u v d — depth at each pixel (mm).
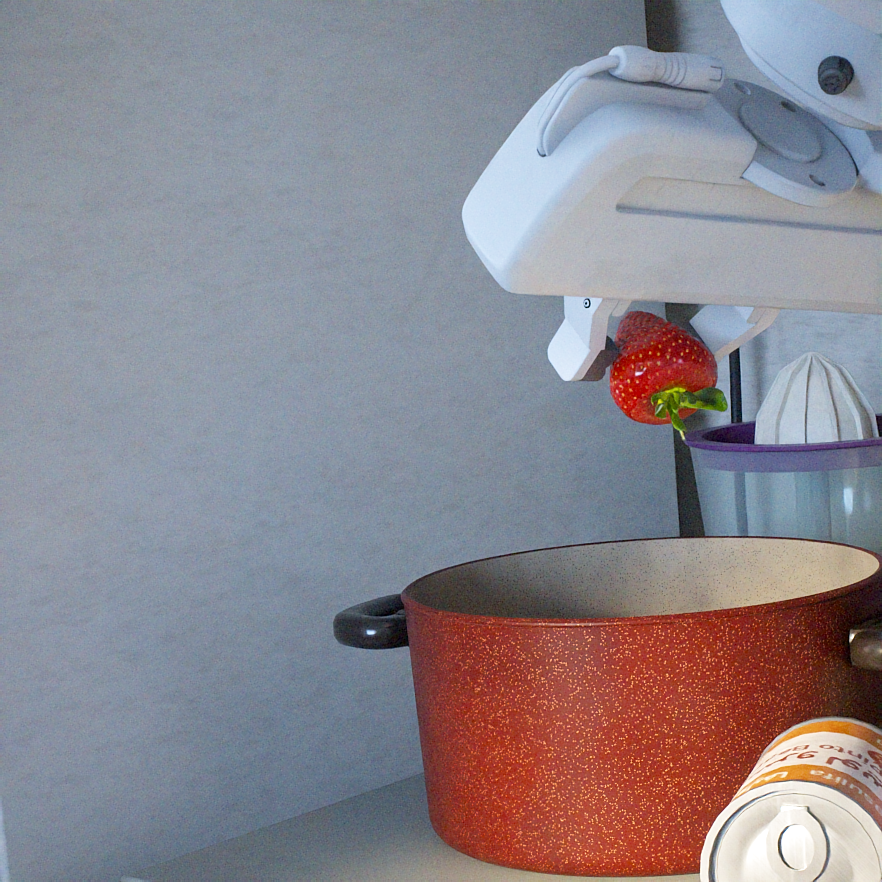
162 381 1292
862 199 921
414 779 1329
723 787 1105
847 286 952
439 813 1179
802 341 1617
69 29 1242
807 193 877
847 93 838
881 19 740
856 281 952
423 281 1441
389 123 1418
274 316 1352
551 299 1529
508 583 1291
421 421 1442
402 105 1426
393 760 1429
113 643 1270
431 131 1445
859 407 1427
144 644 1286
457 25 1460
